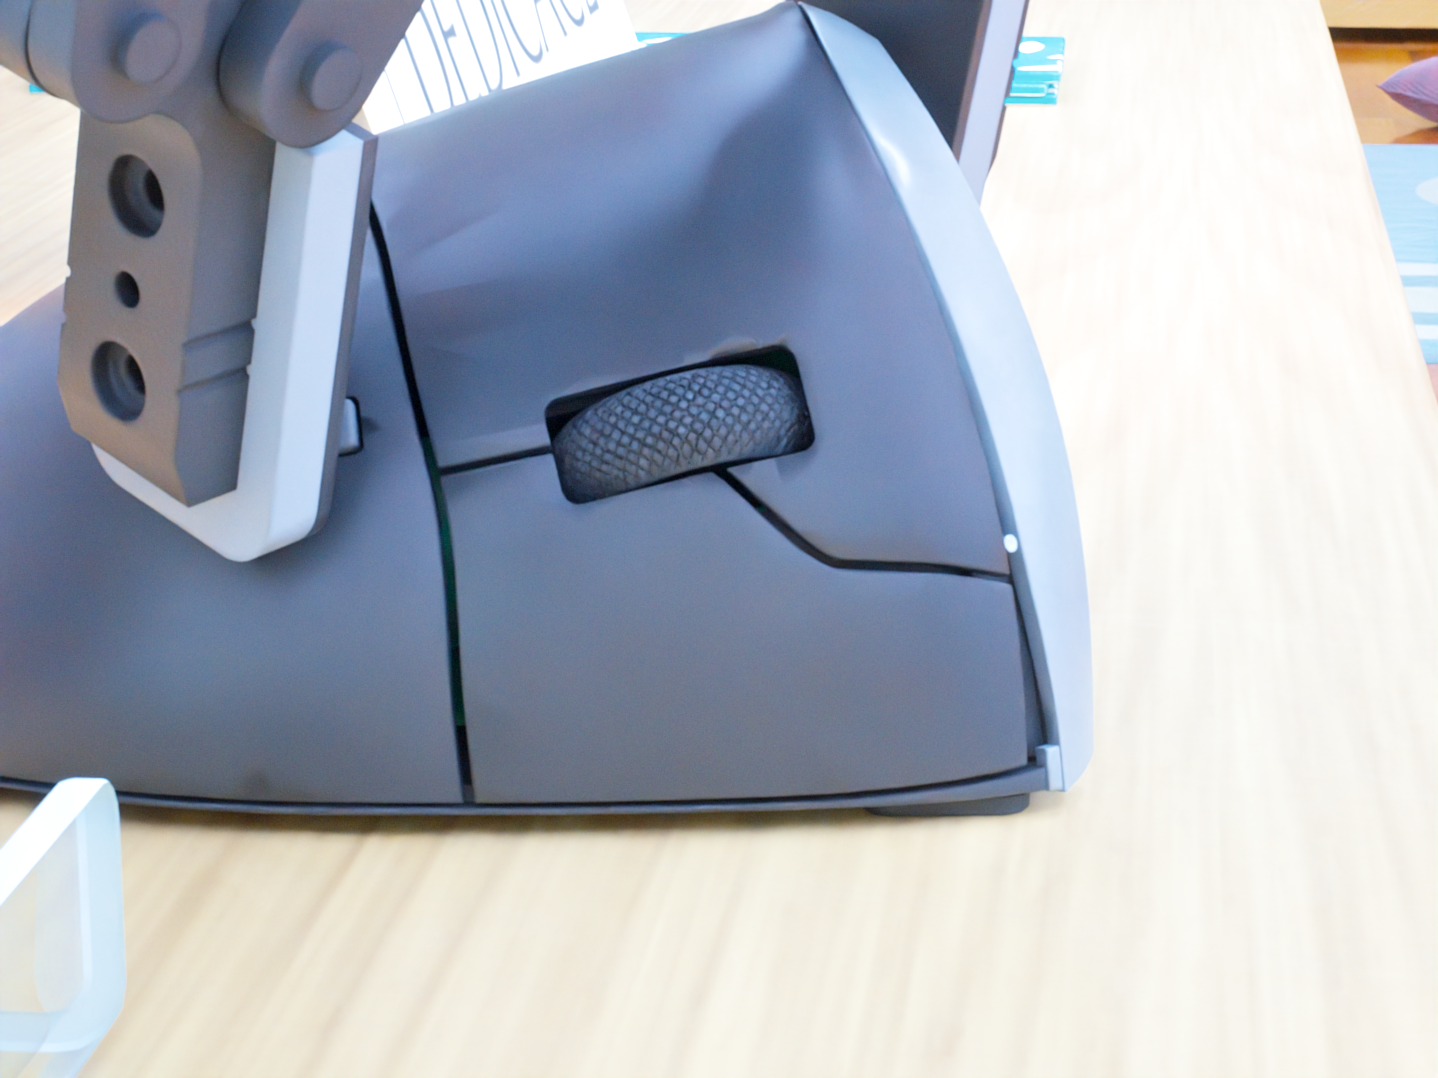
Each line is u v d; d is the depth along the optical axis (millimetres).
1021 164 634
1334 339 500
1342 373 480
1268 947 288
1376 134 5438
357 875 303
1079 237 570
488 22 468
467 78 448
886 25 353
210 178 282
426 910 295
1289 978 282
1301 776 327
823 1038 270
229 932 291
